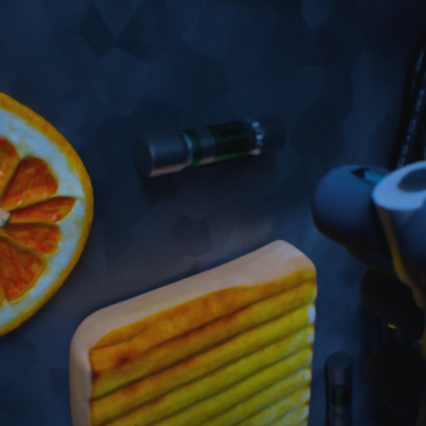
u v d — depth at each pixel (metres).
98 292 0.162
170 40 0.147
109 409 0.151
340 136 0.204
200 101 0.160
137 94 0.147
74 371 0.152
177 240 0.173
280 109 0.181
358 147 0.213
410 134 0.212
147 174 0.146
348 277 0.240
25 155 0.128
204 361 0.168
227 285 0.171
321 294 0.232
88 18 0.131
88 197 0.139
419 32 0.212
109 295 0.164
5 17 0.119
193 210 0.173
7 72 0.124
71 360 0.154
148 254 0.168
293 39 0.174
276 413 0.203
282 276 0.180
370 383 0.074
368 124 0.212
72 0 0.127
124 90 0.144
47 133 0.129
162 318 0.157
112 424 0.154
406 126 0.213
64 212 0.139
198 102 0.160
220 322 0.168
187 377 0.166
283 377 0.198
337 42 0.186
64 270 0.145
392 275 0.059
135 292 0.170
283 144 0.169
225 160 0.174
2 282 0.137
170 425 0.169
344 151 0.208
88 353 0.148
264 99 0.175
